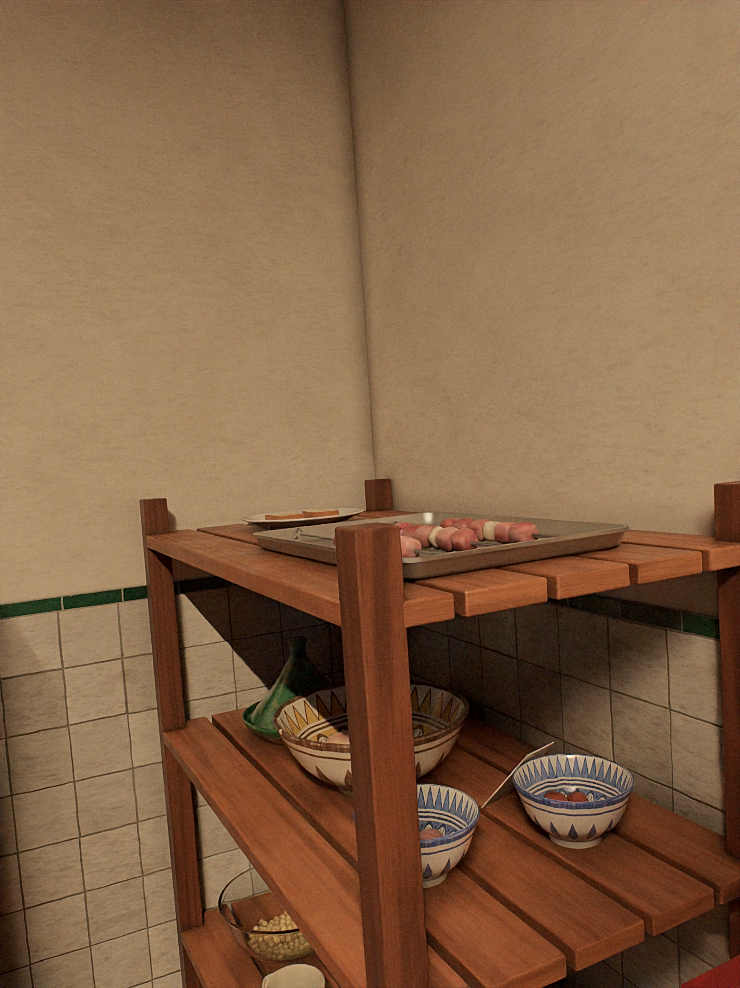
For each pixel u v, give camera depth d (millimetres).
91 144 1355
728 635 819
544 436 1126
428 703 1171
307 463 1546
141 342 1401
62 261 1339
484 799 1015
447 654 1409
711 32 824
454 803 884
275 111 1502
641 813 947
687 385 894
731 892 791
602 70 966
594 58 976
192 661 1450
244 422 1488
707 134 841
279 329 1515
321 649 1564
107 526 1381
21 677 1321
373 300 1552
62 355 1342
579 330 1043
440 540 845
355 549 597
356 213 1582
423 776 1099
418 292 1398
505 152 1148
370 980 641
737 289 825
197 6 1431
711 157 839
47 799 1342
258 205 1491
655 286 923
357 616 603
